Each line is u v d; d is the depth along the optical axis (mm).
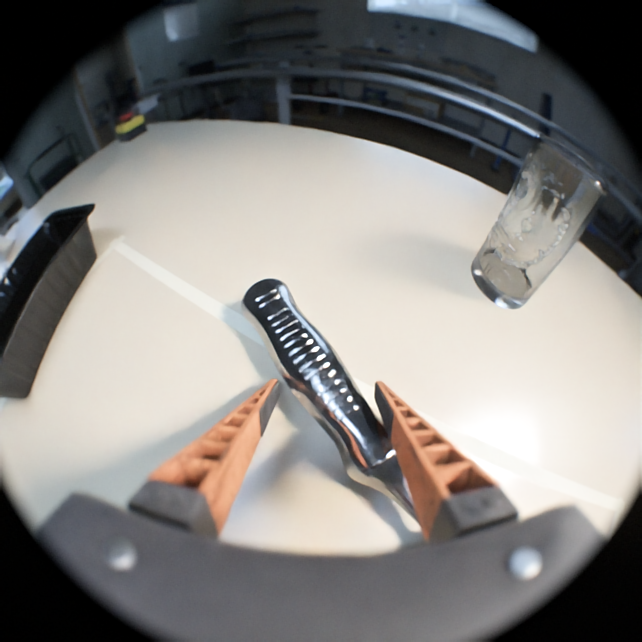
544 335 196
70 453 136
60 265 180
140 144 452
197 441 81
